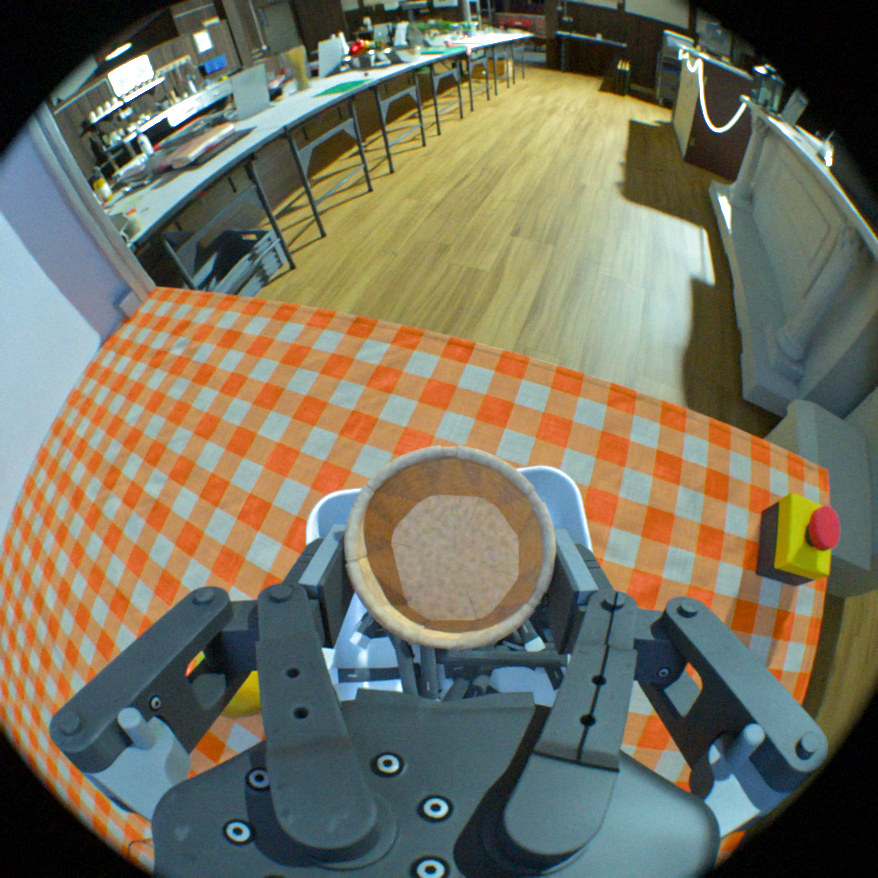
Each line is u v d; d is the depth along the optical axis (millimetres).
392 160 2318
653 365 1325
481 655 227
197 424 419
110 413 454
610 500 328
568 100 2980
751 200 1486
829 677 666
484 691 227
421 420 386
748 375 1094
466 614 134
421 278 1648
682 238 1678
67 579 343
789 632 236
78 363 501
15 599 331
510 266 1632
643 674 74
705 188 1976
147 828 192
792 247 1048
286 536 347
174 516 368
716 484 318
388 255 1755
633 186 1954
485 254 1686
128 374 484
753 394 1066
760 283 1235
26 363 392
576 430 362
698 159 2093
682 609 71
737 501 307
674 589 283
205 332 492
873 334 565
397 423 387
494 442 367
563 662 208
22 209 273
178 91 2467
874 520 557
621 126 2558
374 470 367
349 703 57
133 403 454
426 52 1857
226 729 264
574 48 3640
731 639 59
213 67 2556
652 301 1472
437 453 117
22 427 411
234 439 402
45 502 401
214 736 261
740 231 1419
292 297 1701
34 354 404
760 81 820
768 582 265
